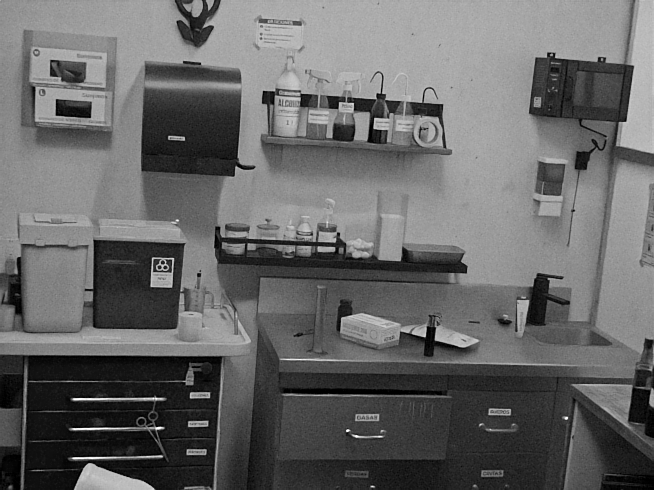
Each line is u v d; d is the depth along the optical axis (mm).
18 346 2821
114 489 1932
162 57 3313
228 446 3624
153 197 3397
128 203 3384
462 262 3664
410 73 3489
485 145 3594
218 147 3174
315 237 3536
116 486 1937
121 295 3040
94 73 3206
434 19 3468
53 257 2908
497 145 3603
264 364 3380
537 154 3640
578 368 3221
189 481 3050
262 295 3514
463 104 3548
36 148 3290
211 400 3017
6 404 3272
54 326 2957
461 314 3677
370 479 3183
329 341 3248
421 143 3416
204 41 3330
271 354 3167
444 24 3479
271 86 3402
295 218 3508
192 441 3028
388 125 3404
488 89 3556
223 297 3392
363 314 3344
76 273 2940
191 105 3130
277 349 3112
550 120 3624
